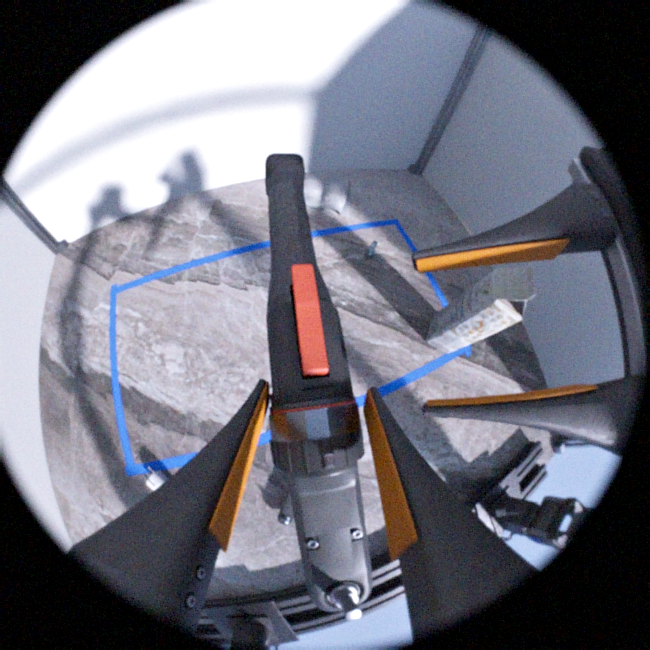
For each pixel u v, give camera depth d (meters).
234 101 0.383
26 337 0.310
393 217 0.619
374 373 0.441
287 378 0.082
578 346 0.365
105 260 0.469
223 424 0.374
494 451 0.393
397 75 0.393
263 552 0.286
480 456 0.388
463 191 0.613
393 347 0.466
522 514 0.229
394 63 0.358
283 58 0.315
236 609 0.193
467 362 0.472
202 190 0.584
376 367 0.446
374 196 0.647
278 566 0.276
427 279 0.546
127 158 0.387
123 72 0.204
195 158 0.483
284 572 0.271
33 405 0.283
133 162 0.405
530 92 0.245
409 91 0.443
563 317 0.403
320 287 0.101
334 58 0.336
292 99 0.422
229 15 0.188
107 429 0.329
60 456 0.275
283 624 0.187
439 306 0.520
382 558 0.284
